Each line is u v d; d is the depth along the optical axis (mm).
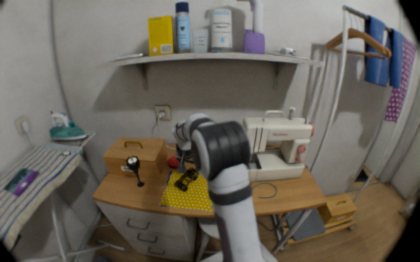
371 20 325
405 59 342
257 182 620
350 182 1018
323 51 613
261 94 750
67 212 757
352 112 734
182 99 792
